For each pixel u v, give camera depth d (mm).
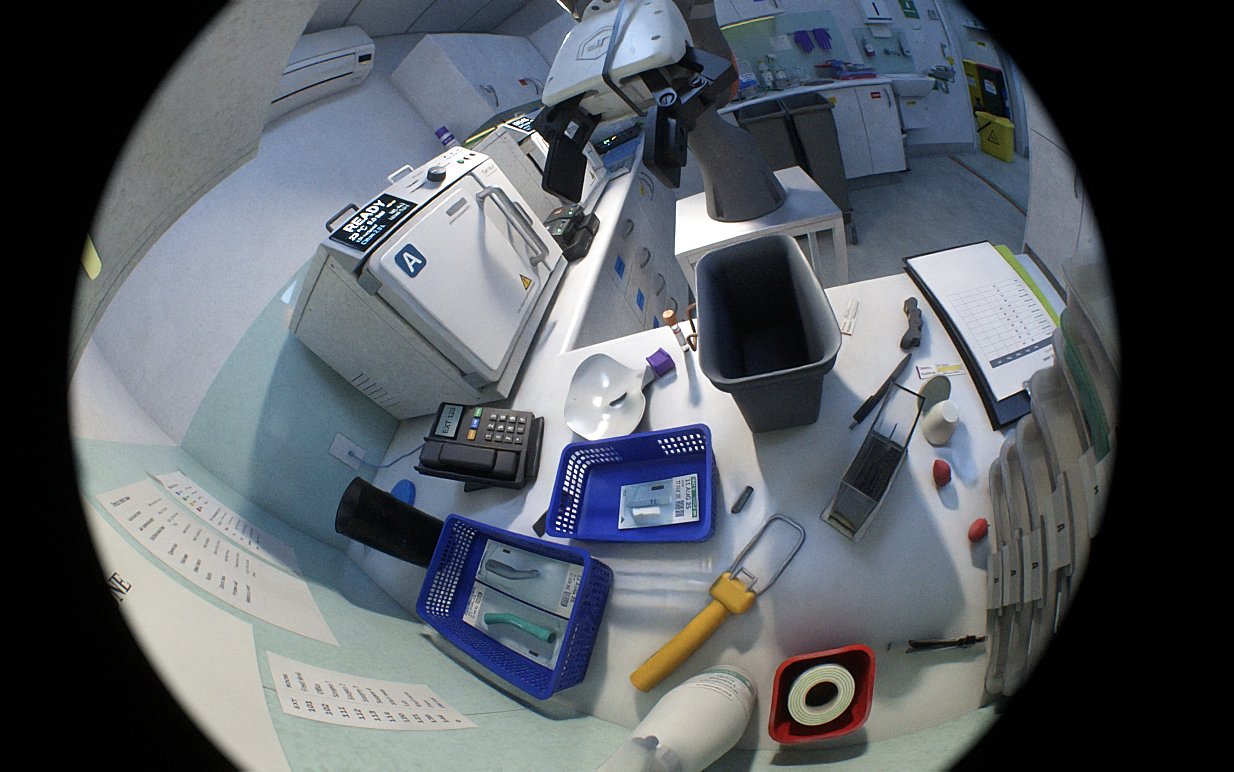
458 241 571
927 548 165
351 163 842
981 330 198
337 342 622
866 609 174
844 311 372
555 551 361
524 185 1026
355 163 857
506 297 667
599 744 162
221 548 169
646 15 112
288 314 674
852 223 1383
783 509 286
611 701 235
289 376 668
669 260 1604
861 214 1547
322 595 287
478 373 595
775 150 1297
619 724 211
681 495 356
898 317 311
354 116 811
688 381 461
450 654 317
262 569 218
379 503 404
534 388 657
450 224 557
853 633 167
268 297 616
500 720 176
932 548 161
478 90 1032
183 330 359
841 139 1424
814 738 94
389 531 400
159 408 276
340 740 59
